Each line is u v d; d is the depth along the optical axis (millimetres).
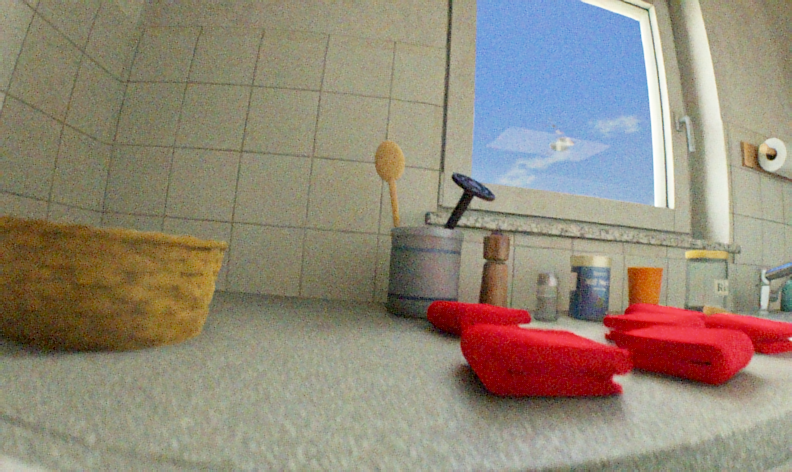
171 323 265
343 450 143
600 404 208
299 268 716
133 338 237
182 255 262
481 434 167
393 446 150
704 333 270
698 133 1016
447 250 560
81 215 615
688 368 246
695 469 145
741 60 973
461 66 928
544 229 773
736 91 952
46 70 459
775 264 919
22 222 179
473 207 906
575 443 156
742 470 151
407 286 555
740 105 950
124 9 642
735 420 163
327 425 166
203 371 218
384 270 740
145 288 239
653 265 837
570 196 948
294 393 203
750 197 914
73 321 203
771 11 1051
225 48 720
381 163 605
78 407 133
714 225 950
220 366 234
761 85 982
